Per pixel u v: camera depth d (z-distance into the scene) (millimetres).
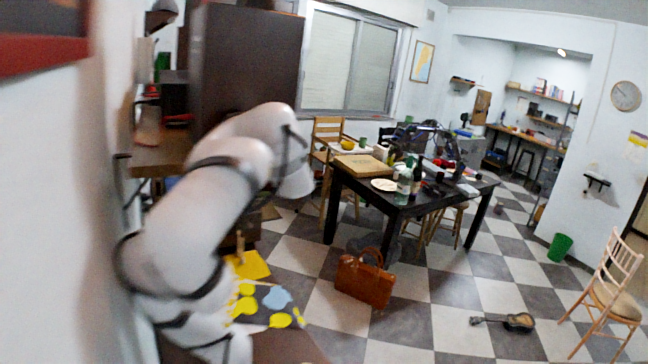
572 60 4133
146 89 1541
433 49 3738
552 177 4238
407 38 3435
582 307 1899
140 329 466
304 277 2060
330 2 2720
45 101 167
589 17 2154
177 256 244
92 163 320
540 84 4558
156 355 571
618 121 2089
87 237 260
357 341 1581
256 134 409
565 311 1866
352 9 2881
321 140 2598
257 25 457
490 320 1734
